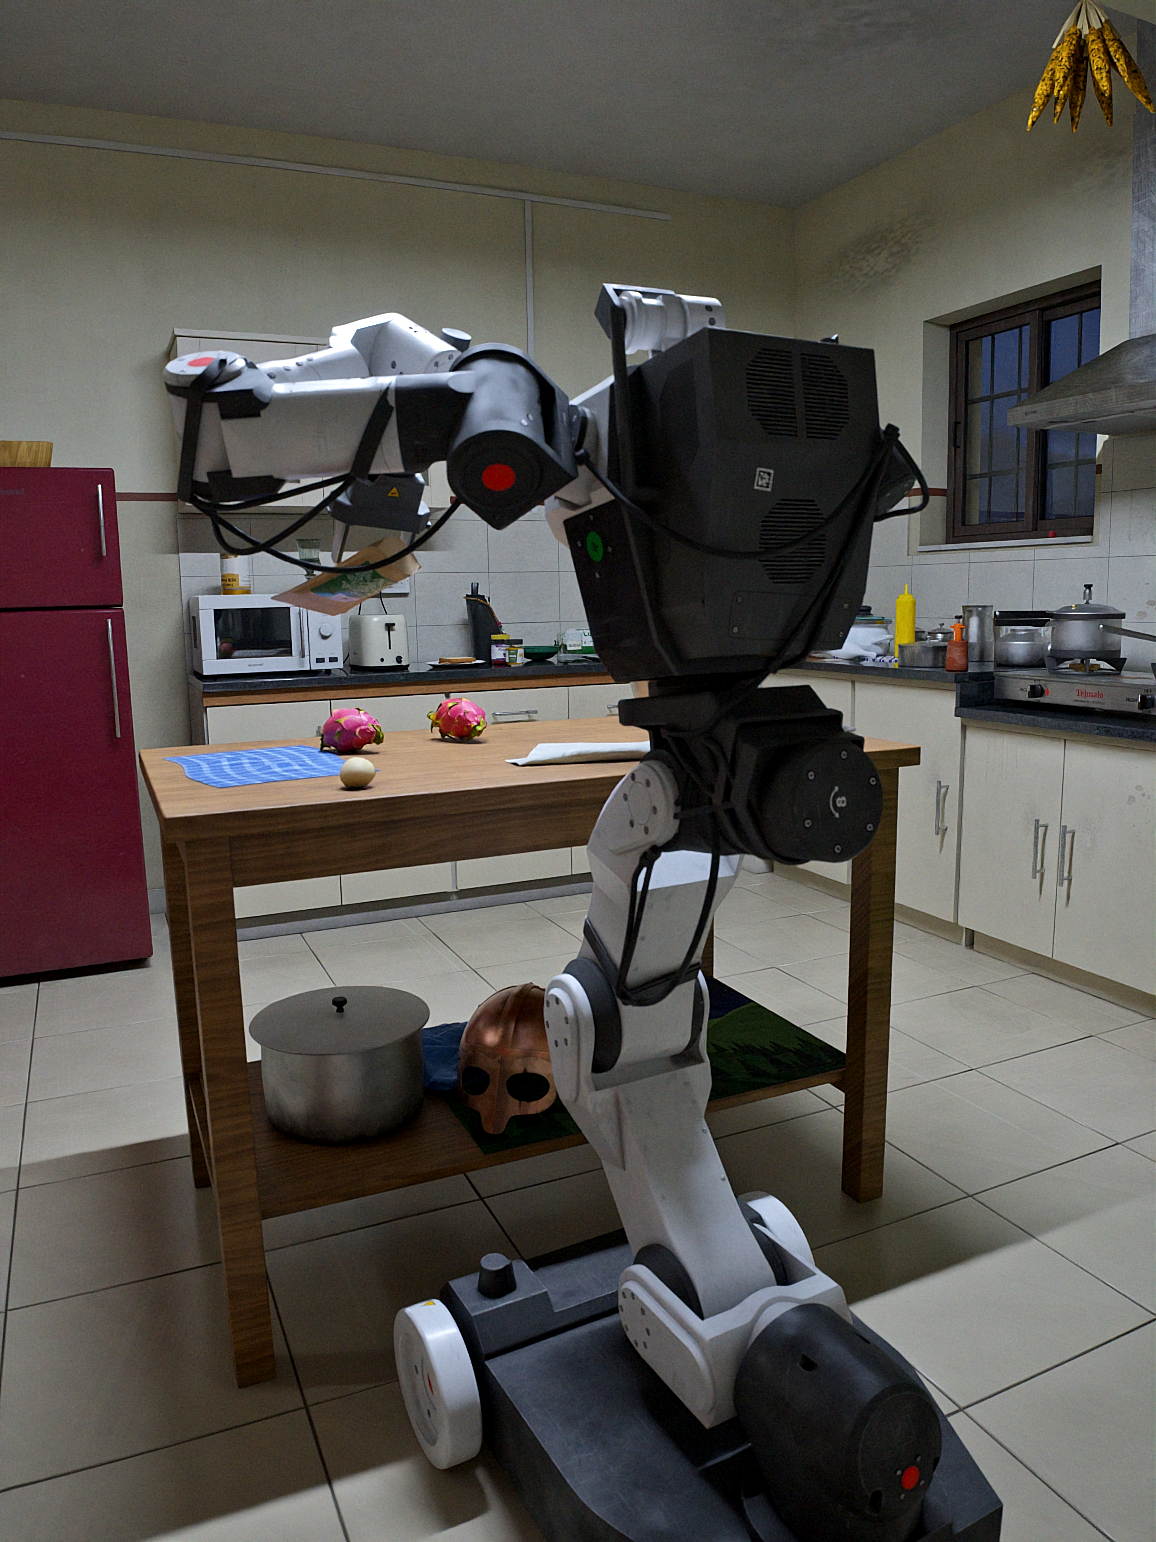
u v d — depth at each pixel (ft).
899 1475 3.174
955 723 10.572
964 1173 6.647
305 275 12.395
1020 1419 4.584
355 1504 4.219
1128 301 10.335
